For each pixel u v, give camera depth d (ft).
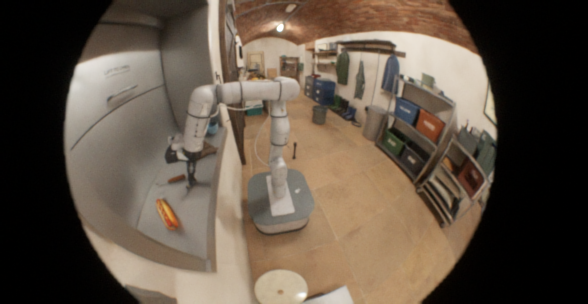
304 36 11.348
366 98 7.117
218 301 0.358
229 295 0.574
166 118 1.924
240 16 4.661
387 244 1.784
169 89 1.894
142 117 1.190
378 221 2.528
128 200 0.625
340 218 2.943
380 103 6.027
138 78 0.959
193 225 0.912
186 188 1.308
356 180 4.058
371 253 1.763
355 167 4.618
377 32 4.192
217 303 0.321
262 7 4.639
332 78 10.406
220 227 1.417
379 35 4.181
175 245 0.646
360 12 3.532
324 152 5.540
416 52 2.484
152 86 1.380
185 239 0.748
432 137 2.377
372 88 6.366
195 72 1.928
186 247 0.677
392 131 5.271
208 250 0.749
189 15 1.177
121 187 0.571
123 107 0.735
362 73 6.702
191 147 1.093
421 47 2.048
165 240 0.641
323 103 10.824
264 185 3.027
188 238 0.770
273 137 1.869
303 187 2.947
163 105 1.804
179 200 1.133
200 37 1.565
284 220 2.241
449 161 1.610
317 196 3.698
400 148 4.151
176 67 1.716
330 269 1.720
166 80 1.765
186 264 0.414
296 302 0.765
